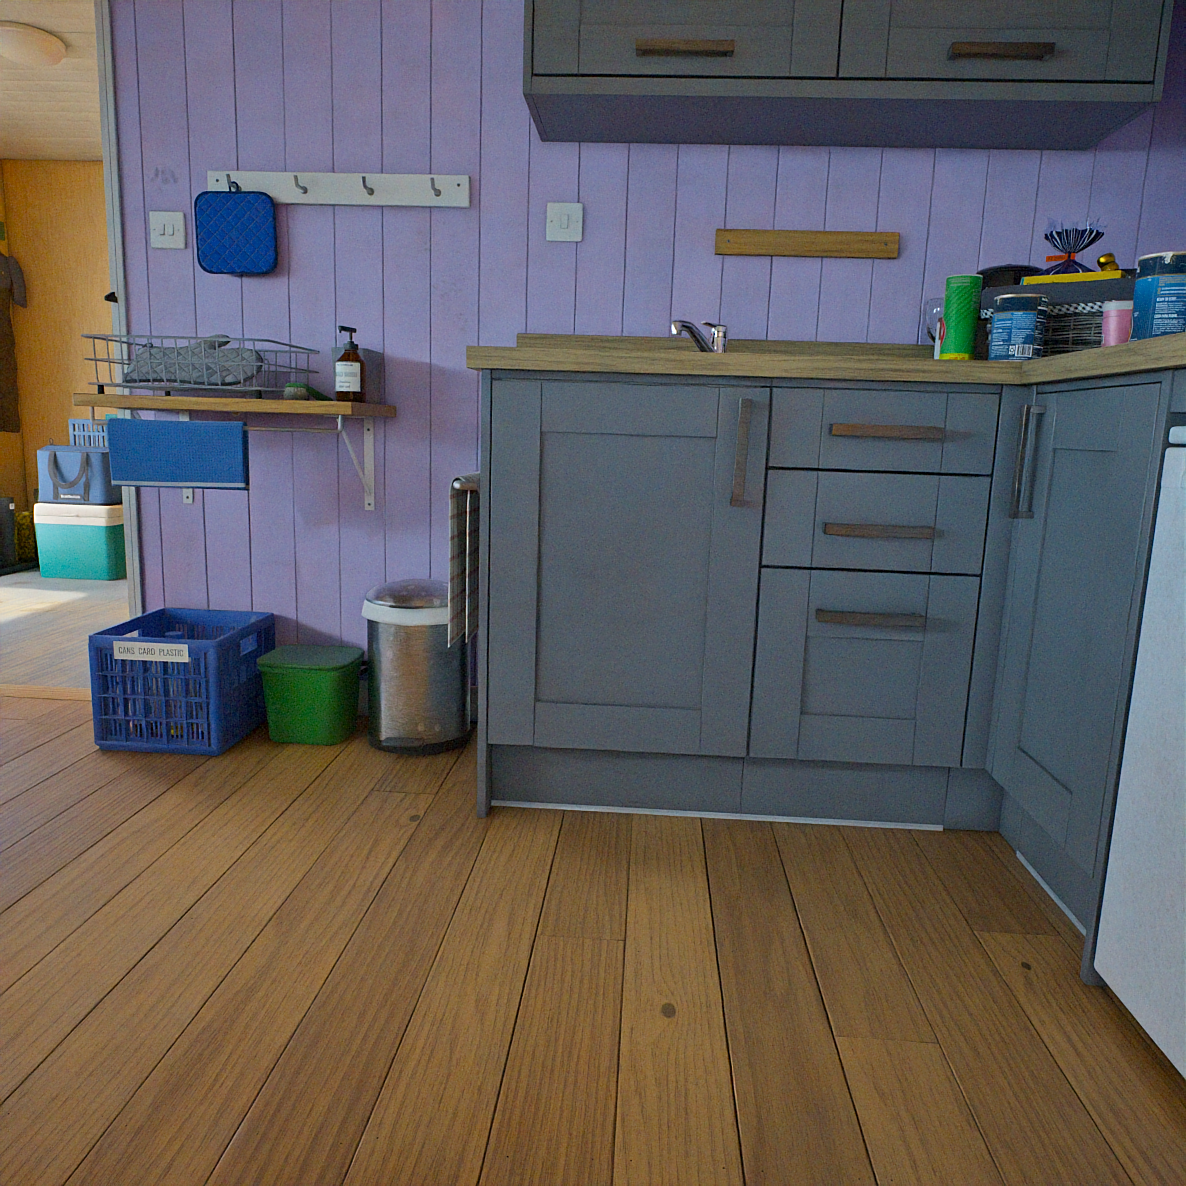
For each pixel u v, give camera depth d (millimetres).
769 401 1646
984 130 1969
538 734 1780
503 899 1509
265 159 2197
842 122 1949
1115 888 1247
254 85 2169
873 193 2127
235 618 2365
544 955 1353
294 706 2171
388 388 2273
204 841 1679
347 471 2316
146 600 2408
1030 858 1671
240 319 2266
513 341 2235
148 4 2153
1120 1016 1254
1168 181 2083
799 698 1736
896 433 1607
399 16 2123
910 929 1459
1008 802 1781
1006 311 1600
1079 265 1725
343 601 2376
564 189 2167
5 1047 1121
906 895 1567
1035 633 1554
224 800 1861
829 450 1653
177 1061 1107
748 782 1839
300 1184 935
